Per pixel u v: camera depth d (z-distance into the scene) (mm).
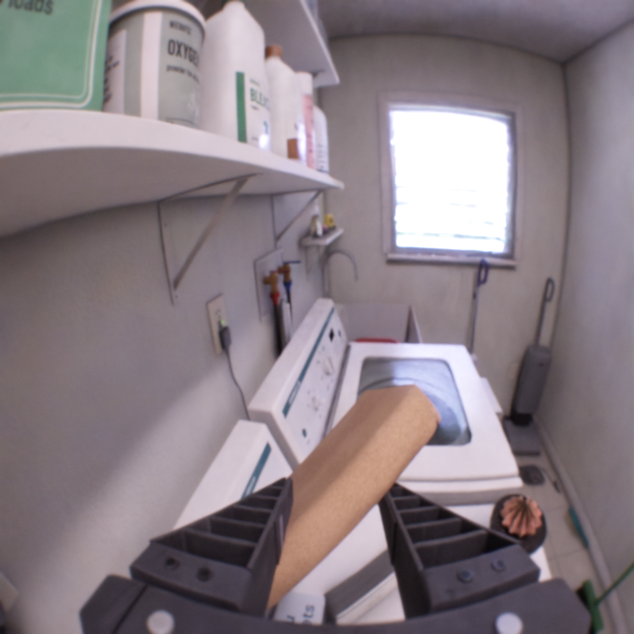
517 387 1817
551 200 1336
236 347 710
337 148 1562
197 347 542
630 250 769
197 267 533
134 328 367
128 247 344
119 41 124
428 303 1772
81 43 70
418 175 1532
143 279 383
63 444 221
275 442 532
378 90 1384
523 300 1605
